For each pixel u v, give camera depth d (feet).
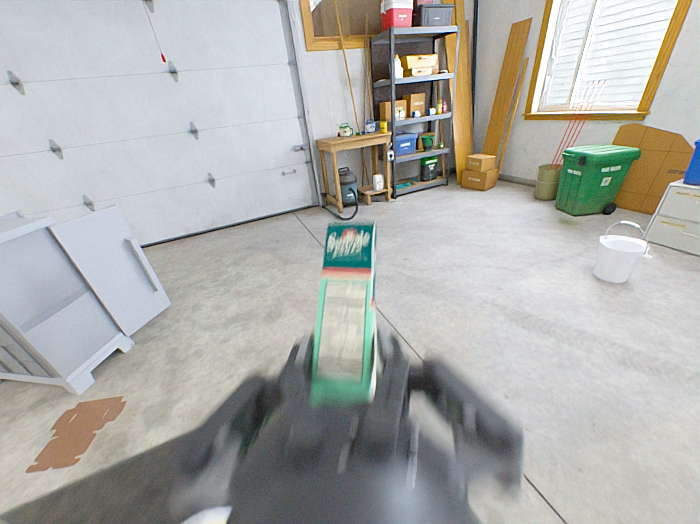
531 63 10.724
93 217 5.120
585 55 9.567
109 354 5.503
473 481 0.321
